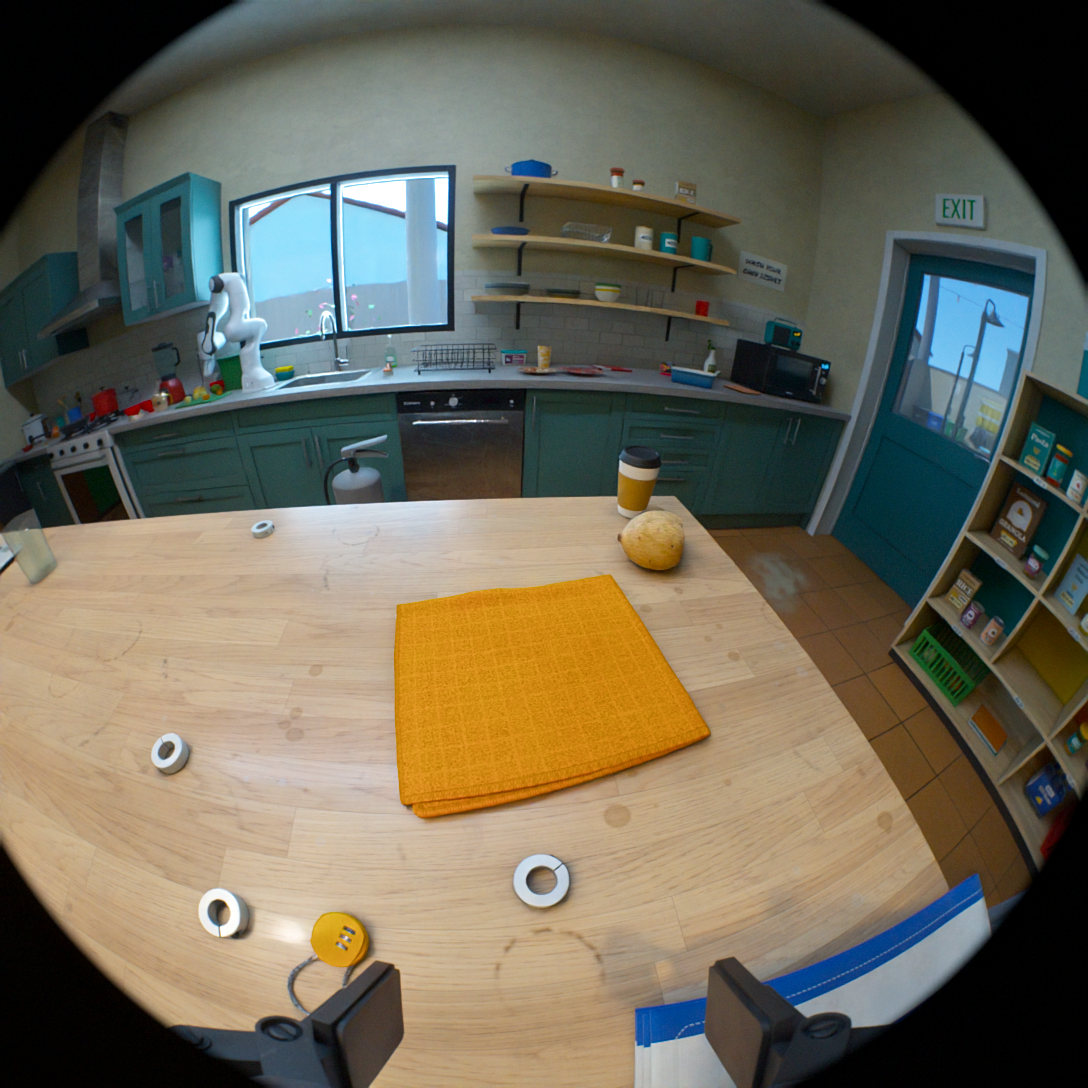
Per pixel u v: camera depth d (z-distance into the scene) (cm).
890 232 121.6
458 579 46.0
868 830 18.6
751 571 199.2
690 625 40.3
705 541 55.3
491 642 36.1
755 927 14.9
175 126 87.0
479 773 24.8
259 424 159.7
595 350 218.4
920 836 16.3
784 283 198.8
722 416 187.9
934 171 73.1
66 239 95.3
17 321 90.7
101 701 23.6
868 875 15.4
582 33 101.5
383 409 167.1
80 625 30.8
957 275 100.5
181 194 102.2
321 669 33.1
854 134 107.7
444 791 23.5
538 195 161.9
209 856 16.3
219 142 107.1
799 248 184.5
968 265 90.7
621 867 20.0
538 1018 11.3
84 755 18.2
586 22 91.3
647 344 218.8
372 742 27.4
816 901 15.2
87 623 31.4
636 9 74.1
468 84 120.4
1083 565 46.2
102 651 28.7
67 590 35.4
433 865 19.8
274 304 466.8
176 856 15.2
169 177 108.2
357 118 122.9
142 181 101.1
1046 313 50.2
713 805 23.3
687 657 36.4
